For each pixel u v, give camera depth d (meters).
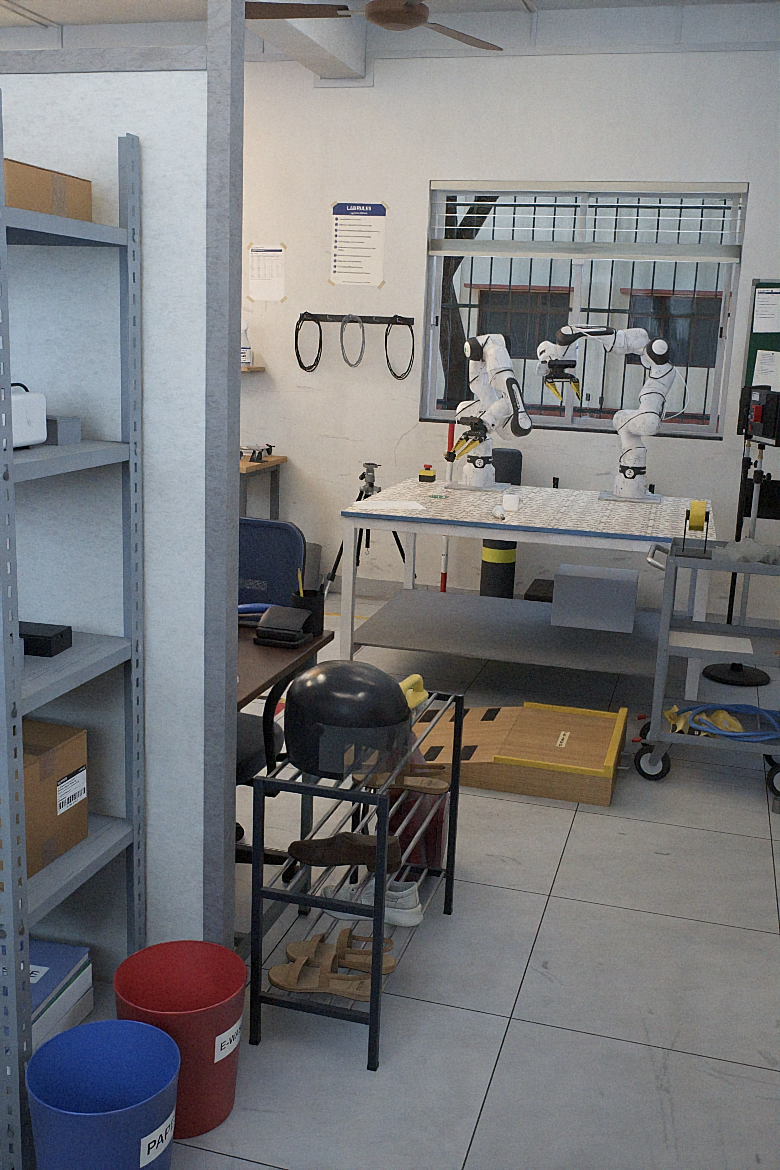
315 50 5.381
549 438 6.050
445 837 3.163
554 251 5.892
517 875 3.220
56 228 1.808
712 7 5.429
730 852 3.422
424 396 6.250
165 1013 2.040
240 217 2.059
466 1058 2.400
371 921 2.938
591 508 4.849
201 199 2.025
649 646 4.785
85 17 6.137
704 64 5.487
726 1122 2.236
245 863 3.072
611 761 3.716
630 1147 2.156
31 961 2.247
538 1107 2.257
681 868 3.305
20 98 2.081
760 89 5.443
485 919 2.972
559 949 2.841
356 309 6.195
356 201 6.078
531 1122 2.213
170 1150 1.920
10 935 1.887
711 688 5.034
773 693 4.999
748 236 5.587
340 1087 2.292
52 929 2.441
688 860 3.358
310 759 2.303
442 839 3.084
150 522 2.182
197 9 5.887
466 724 4.230
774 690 5.043
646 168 5.652
